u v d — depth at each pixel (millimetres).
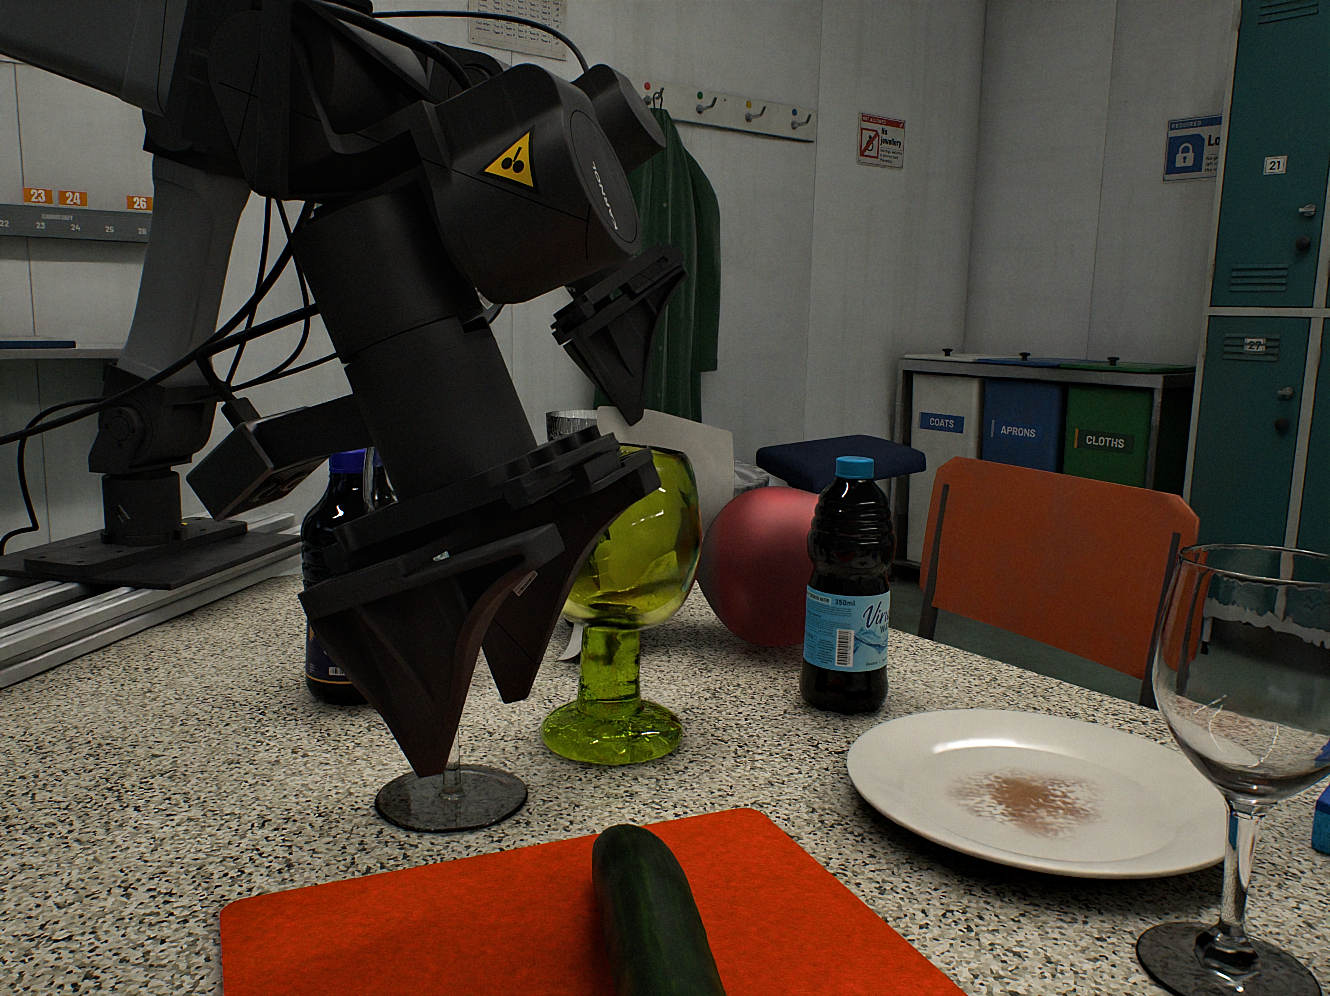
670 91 3215
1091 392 3430
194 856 511
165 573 890
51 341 2081
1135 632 1169
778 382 3689
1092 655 1220
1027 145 3984
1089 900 490
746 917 464
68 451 2391
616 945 393
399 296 382
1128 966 440
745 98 3394
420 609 390
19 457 956
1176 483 3450
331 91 367
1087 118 3792
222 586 952
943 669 805
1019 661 3195
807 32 3541
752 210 3506
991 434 3736
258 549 983
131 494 934
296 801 570
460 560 359
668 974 361
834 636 698
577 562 453
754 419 3645
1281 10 2859
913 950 443
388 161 403
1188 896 495
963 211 4160
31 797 568
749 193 3488
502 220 362
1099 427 3421
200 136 382
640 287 792
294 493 2716
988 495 1365
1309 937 464
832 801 583
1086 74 3781
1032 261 4009
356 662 401
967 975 432
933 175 4023
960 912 478
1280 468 2962
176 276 890
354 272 381
